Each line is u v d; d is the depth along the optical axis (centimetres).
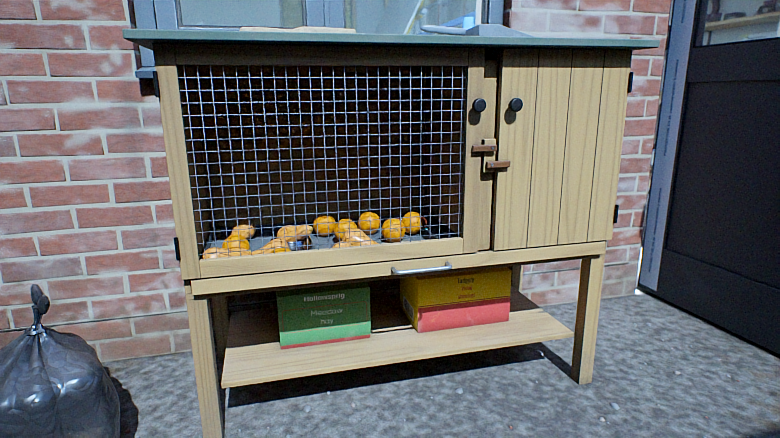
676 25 186.2
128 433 126.7
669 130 193.1
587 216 129.3
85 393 102.8
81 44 138.0
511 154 119.4
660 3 180.1
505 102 115.7
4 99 136.7
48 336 107.4
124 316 158.9
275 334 145.7
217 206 151.8
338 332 140.1
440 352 135.0
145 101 145.6
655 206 202.9
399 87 157.0
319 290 137.1
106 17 138.1
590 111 122.0
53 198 145.8
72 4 135.1
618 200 196.7
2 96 136.4
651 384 145.6
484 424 128.7
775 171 156.6
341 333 140.4
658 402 137.1
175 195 102.3
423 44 105.0
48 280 151.1
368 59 105.4
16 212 144.4
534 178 122.6
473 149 115.2
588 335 141.9
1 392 96.5
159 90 96.4
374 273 118.2
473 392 142.6
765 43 155.4
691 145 185.3
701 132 180.8
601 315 191.1
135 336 161.4
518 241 125.9
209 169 148.6
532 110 118.0
